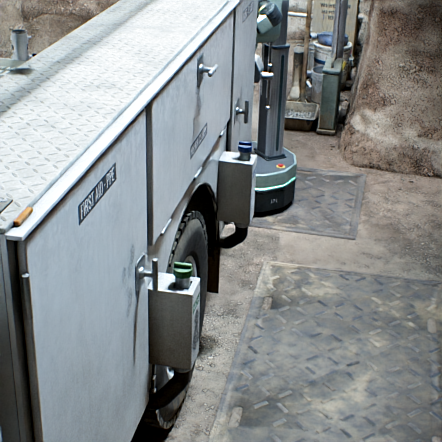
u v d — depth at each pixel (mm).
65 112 1916
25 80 2120
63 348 1688
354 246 4439
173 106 2344
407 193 5069
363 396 3309
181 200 2684
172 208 2479
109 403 2065
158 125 2209
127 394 2225
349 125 5645
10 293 1457
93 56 2334
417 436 3109
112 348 2034
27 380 1577
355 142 5496
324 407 3242
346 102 6574
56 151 1706
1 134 1781
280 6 4311
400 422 3177
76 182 1652
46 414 1637
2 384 1554
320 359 3520
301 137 5862
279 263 4236
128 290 2113
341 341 3643
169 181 2403
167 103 2275
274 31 4356
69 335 1715
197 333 2497
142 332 2303
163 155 2299
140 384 2351
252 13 3478
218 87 2950
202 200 3459
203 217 3494
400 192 5079
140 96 2073
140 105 2012
